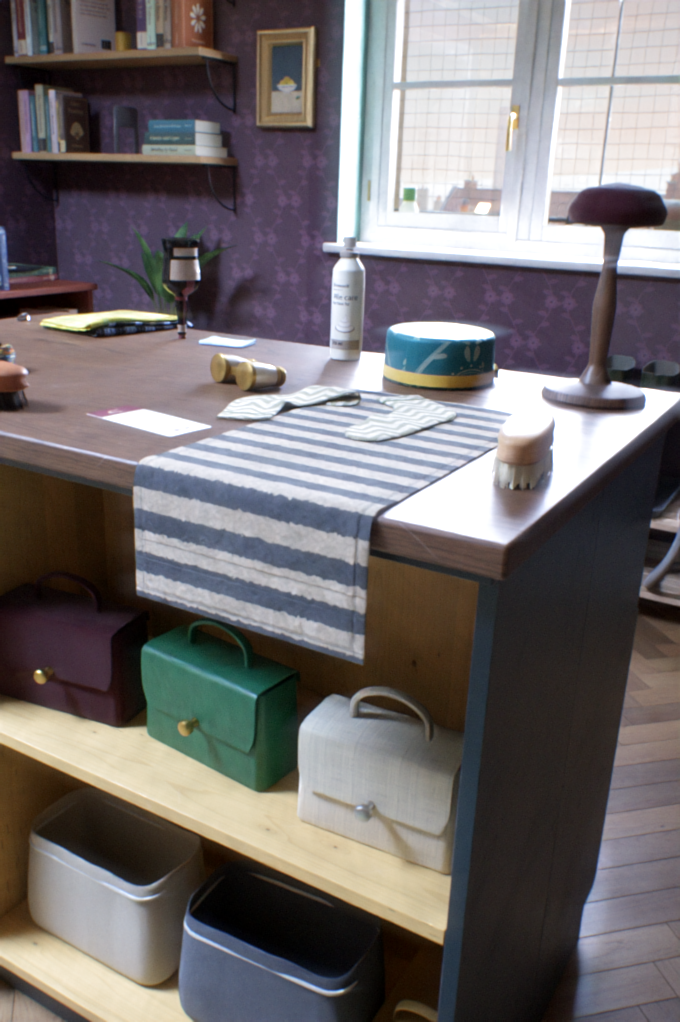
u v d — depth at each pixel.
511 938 1.047
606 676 1.237
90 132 3.554
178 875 1.254
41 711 1.206
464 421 1.053
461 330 1.279
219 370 1.212
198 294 3.500
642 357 2.730
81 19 3.229
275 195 3.214
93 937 1.287
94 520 1.381
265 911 1.291
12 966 1.302
